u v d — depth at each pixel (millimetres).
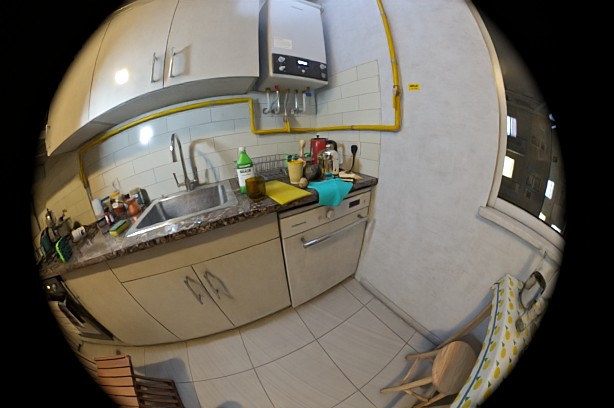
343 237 900
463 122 337
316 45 652
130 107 372
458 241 469
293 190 675
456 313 438
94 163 400
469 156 362
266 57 612
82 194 365
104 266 271
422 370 393
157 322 462
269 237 648
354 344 718
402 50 402
